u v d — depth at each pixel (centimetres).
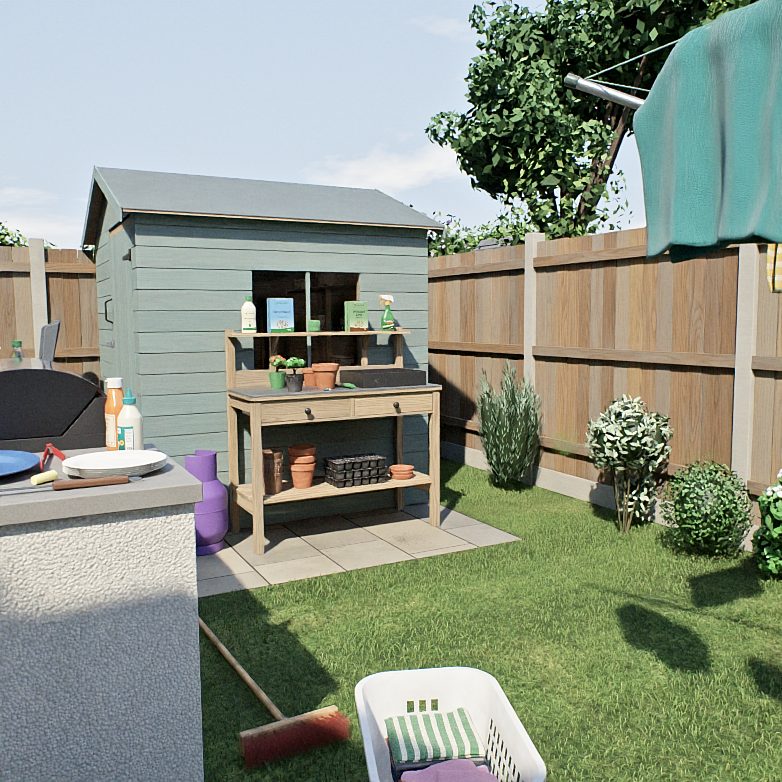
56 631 155.6
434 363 680.9
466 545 414.7
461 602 332.0
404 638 295.2
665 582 355.1
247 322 426.0
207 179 500.9
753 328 388.9
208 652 284.0
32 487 156.2
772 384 383.6
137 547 161.9
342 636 296.6
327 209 476.3
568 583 354.7
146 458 183.0
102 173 463.8
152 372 417.0
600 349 487.7
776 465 384.3
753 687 251.6
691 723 232.1
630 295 466.2
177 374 423.5
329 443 471.1
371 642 291.8
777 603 328.2
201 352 429.8
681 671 266.1
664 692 251.4
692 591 343.3
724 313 406.7
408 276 487.6
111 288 498.2
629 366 470.0
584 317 503.7
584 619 312.4
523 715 237.5
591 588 347.9
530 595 339.8
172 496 162.5
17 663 152.6
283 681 260.9
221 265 430.1
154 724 166.8
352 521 465.5
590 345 500.4
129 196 420.1
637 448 411.6
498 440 520.3
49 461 191.4
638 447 411.5
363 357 470.5
